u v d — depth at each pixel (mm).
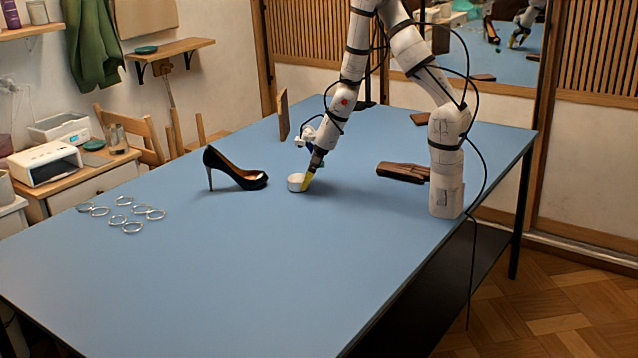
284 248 1444
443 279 2054
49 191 1759
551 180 2434
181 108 2760
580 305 2209
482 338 2071
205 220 1602
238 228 1550
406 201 1641
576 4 2095
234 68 3008
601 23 2062
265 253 1427
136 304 1262
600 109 2191
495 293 2309
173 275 1359
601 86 2150
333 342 1115
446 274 2082
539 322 2133
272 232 1521
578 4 2083
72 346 1144
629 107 2118
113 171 1950
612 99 2143
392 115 2341
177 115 2687
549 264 2473
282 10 2955
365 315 1185
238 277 1337
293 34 2984
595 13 2060
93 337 1167
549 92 2279
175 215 1640
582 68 2166
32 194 1741
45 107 2175
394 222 1534
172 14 2509
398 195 1678
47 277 1380
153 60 2353
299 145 1687
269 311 1214
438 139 1441
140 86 2526
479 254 2189
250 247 1457
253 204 1677
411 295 1979
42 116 2173
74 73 2176
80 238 1547
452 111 1401
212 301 1257
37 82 2125
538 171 2446
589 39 2109
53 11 2114
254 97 3198
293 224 1554
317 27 2861
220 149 2097
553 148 2370
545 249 2545
